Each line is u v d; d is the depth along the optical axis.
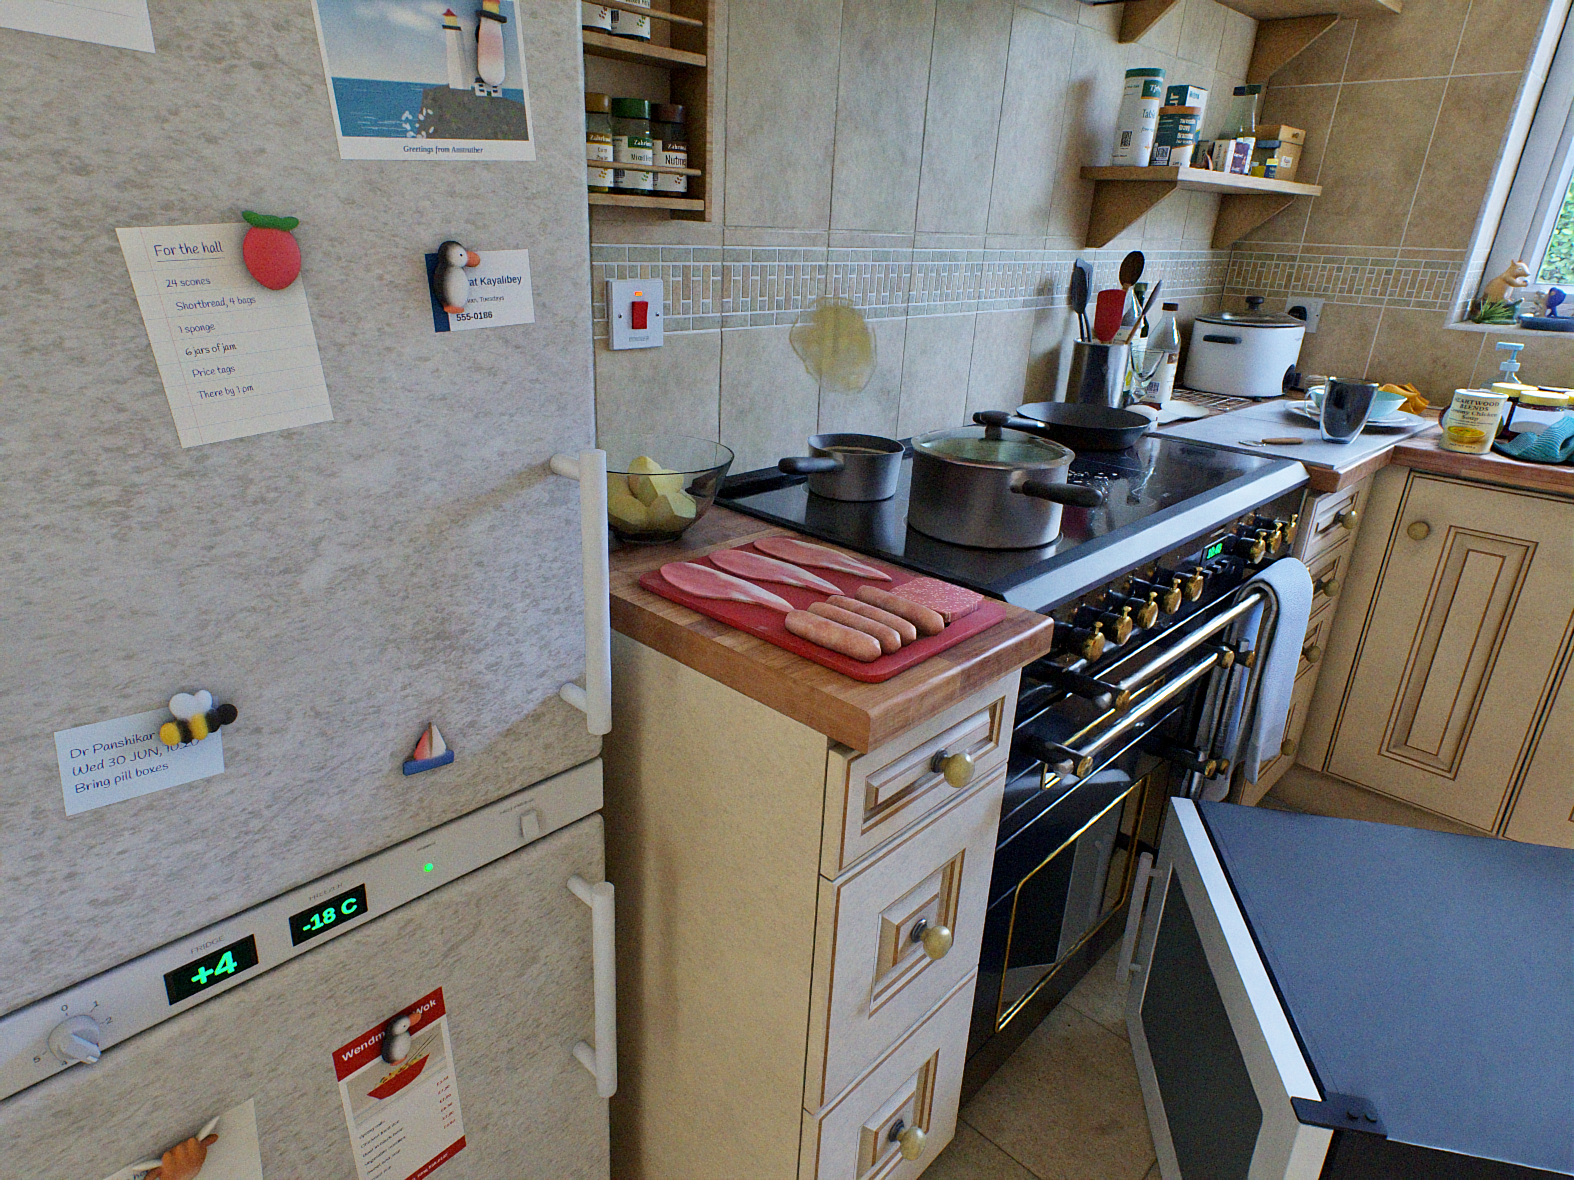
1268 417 2.134
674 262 1.274
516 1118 1.029
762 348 1.434
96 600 0.613
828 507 1.338
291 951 0.787
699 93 1.163
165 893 0.696
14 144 0.528
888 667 0.861
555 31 0.725
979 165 1.696
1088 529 1.299
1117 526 1.318
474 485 0.780
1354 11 2.204
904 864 0.973
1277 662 1.557
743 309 1.385
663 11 1.160
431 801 0.836
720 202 1.301
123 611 0.625
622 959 1.184
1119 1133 1.497
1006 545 1.195
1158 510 1.403
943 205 1.654
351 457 0.702
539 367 0.793
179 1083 0.745
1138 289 2.183
